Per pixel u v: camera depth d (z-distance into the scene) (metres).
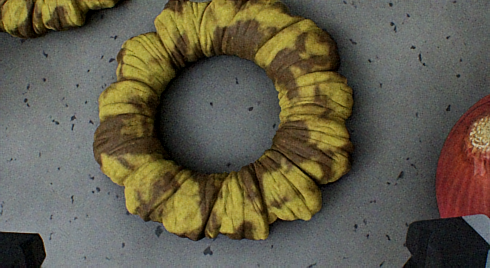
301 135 0.205
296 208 0.202
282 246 0.217
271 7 0.221
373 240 0.213
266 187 0.202
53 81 0.248
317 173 0.203
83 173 0.235
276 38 0.217
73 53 0.251
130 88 0.218
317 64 0.212
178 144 0.233
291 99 0.212
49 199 0.233
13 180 0.238
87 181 0.233
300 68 0.212
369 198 0.217
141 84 0.220
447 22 0.233
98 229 0.227
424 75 0.228
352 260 0.212
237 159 0.228
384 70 0.231
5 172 0.239
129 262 0.222
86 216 0.229
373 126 0.225
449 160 0.165
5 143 0.243
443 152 0.174
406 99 0.226
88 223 0.228
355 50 0.234
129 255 0.223
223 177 0.209
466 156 0.152
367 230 0.214
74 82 0.247
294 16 0.222
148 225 0.225
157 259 0.221
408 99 0.226
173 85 0.240
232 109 0.234
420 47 0.231
